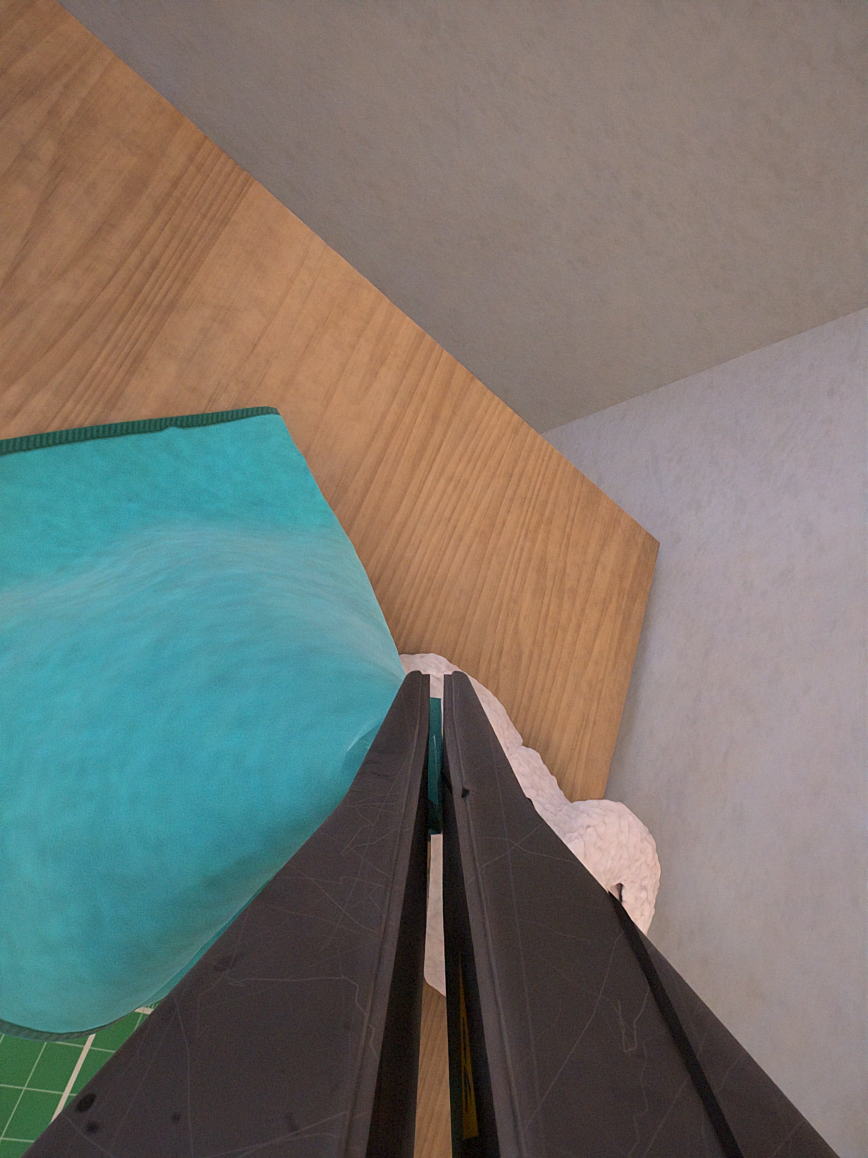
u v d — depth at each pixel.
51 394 0.195
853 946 0.231
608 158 0.333
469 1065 0.051
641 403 0.456
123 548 0.185
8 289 0.192
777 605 0.312
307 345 0.248
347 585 0.172
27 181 0.198
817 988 0.232
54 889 0.107
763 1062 0.233
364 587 0.185
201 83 0.366
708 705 0.313
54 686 0.123
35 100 0.202
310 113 0.361
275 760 0.093
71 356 0.200
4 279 0.192
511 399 0.505
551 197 0.360
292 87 0.352
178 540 0.181
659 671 0.342
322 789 0.087
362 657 0.106
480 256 0.405
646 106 0.308
